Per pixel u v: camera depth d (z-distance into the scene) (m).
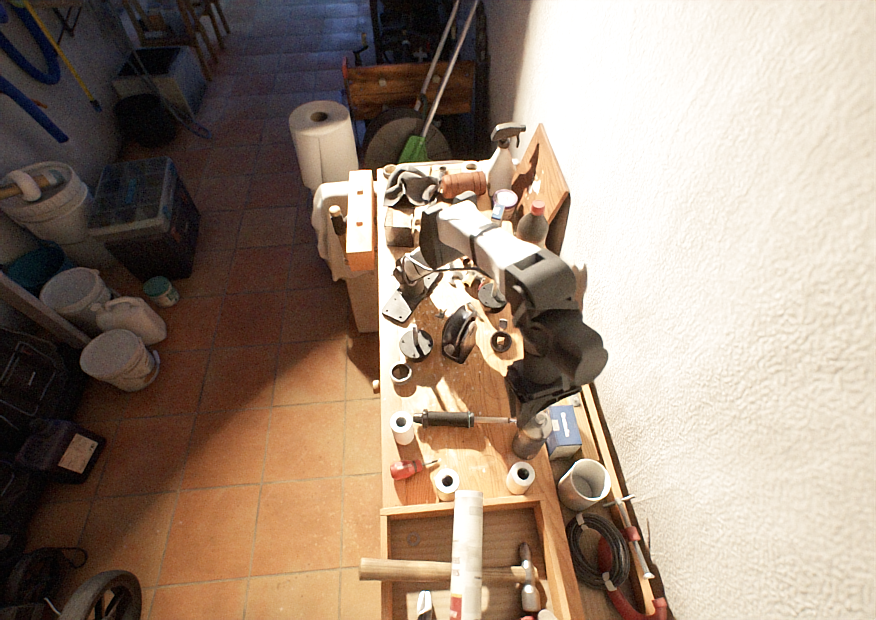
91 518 1.623
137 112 2.919
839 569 0.426
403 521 0.805
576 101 0.972
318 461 1.730
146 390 1.913
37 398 1.678
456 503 0.731
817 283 0.424
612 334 0.889
